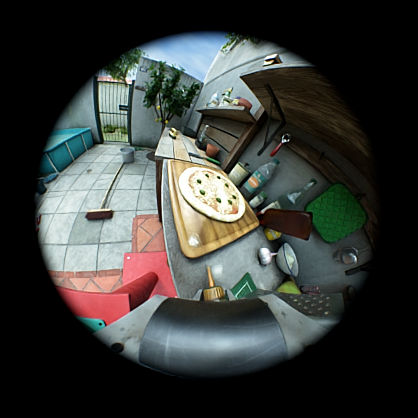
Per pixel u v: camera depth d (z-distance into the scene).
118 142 1.384
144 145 1.737
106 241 0.499
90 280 0.238
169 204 0.212
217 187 0.312
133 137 1.427
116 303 0.052
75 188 0.452
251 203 0.412
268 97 0.174
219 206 0.249
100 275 0.316
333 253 0.137
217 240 0.193
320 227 0.176
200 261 0.161
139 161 1.358
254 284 0.166
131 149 1.152
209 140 0.827
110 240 0.528
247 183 0.414
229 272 0.169
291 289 0.147
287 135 0.257
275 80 0.086
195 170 0.321
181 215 0.190
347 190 0.098
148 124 1.363
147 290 0.247
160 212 0.768
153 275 0.493
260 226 0.357
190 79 0.830
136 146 1.608
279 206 0.283
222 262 0.180
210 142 0.811
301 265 0.237
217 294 0.099
